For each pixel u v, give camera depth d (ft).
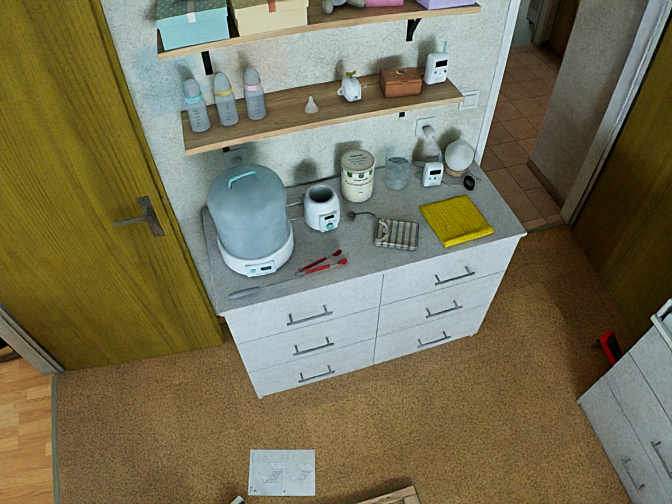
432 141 6.345
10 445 6.600
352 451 6.734
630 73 6.700
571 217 9.232
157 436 6.846
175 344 7.487
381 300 5.866
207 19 3.512
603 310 8.147
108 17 3.830
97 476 6.403
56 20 3.289
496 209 5.870
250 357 5.992
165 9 3.518
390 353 7.213
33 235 4.990
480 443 6.752
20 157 4.171
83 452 6.625
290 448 6.768
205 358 7.695
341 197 6.018
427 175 5.922
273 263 5.075
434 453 6.685
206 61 4.427
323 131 5.674
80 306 6.188
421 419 7.021
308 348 6.268
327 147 5.888
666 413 5.012
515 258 8.928
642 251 7.251
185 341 7.479
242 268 5.129
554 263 8.840
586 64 7.846
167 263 5.925
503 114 11.893
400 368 7.563
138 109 4.668
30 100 3.755
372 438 6.853
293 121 4.670
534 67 13.528
